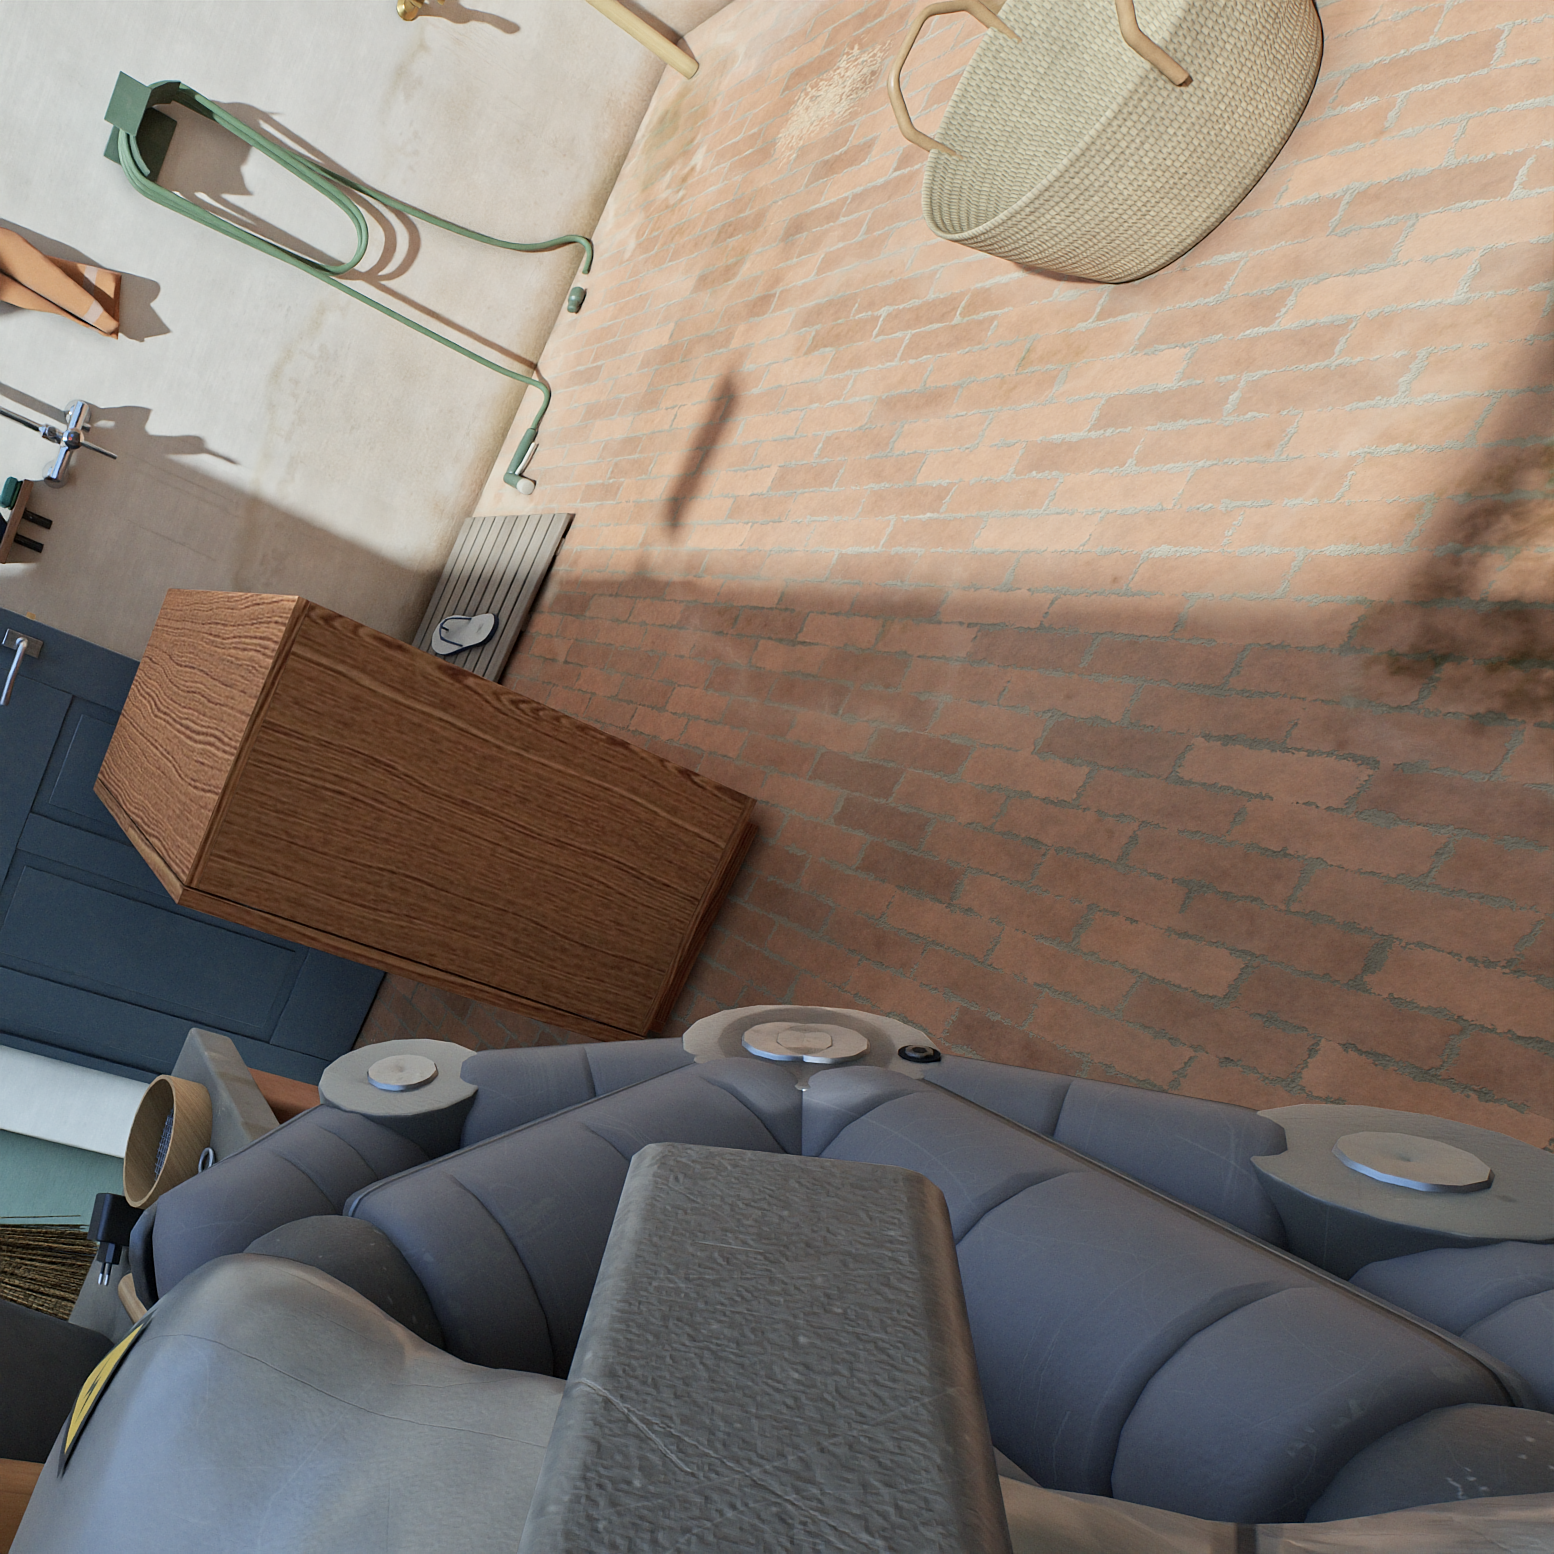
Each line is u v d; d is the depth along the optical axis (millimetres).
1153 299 1318
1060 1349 75
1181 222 1258
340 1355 72
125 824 1800
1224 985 1036
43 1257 1503
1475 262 1038
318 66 2471
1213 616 1145
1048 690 1280
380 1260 90
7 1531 662
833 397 1761
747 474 1898
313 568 2802
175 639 1888
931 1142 92
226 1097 906
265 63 2444
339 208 2568
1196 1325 71
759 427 1907
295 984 2471
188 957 2390
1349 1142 86
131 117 2292
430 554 2866
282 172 2516
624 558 2163
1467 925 902
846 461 1691
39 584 2652
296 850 1424
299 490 2736
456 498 2839
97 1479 71
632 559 2137
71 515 2623
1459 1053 883
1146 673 1187
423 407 2750
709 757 1768
